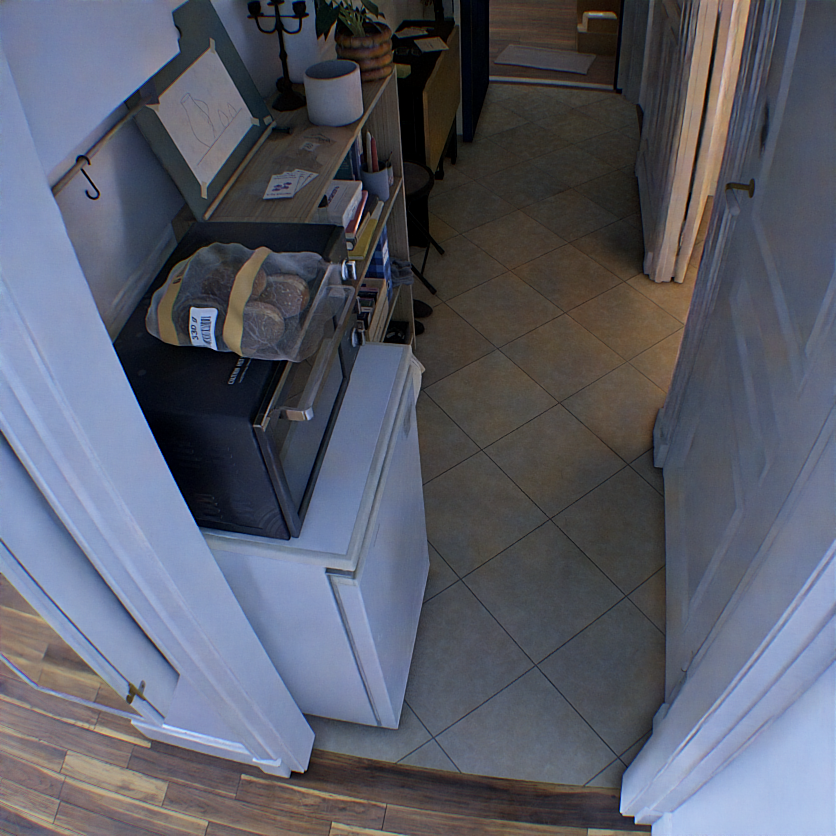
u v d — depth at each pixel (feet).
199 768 5.552
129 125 4.059
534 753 5.641
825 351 3.199
